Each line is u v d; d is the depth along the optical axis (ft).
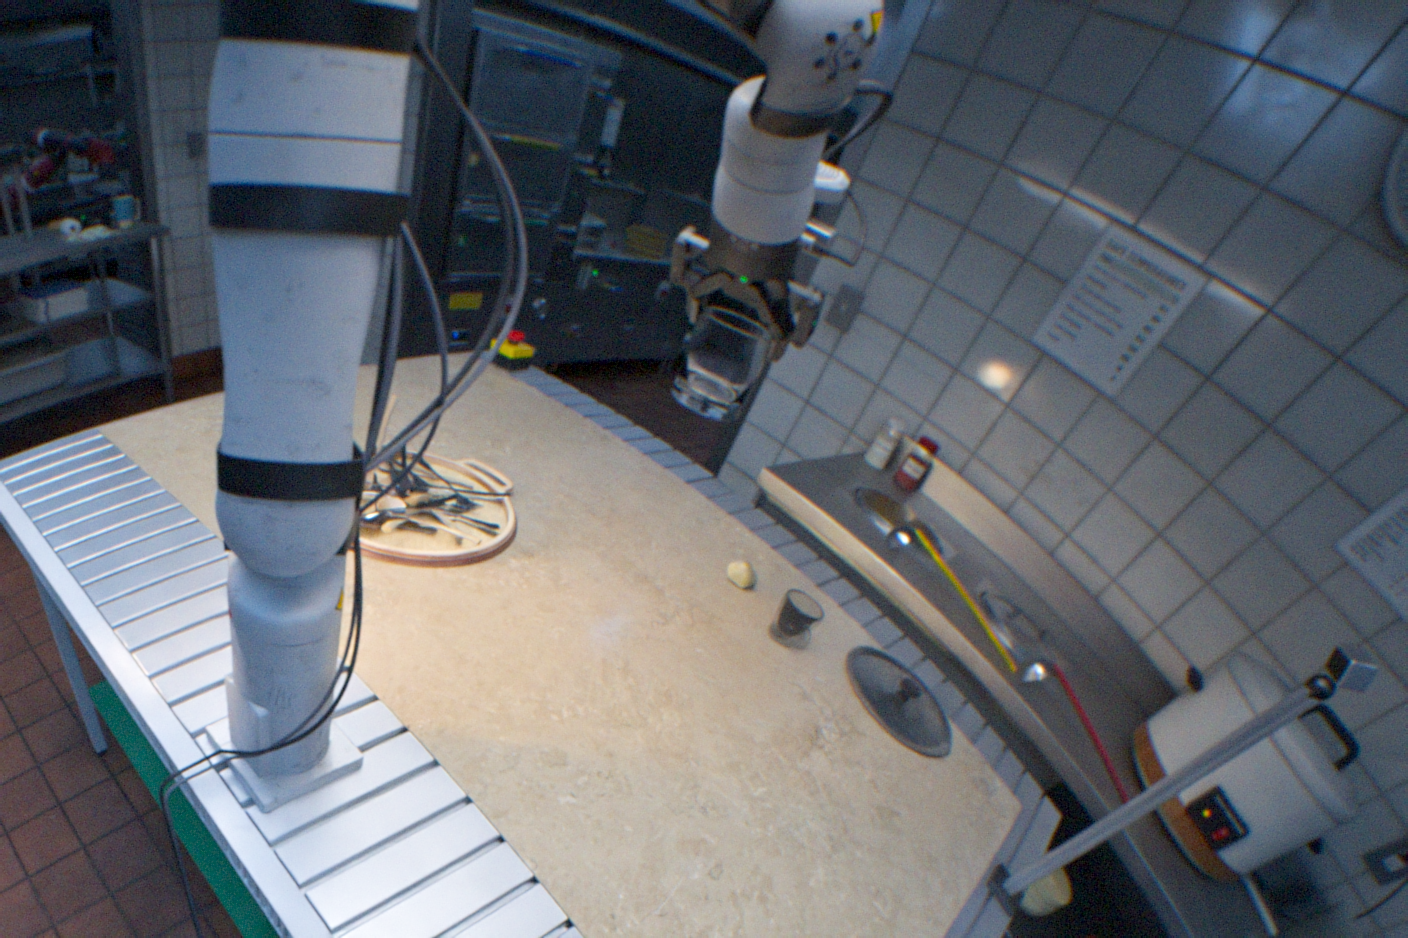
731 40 4.300
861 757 2.262
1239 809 1.544
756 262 0.934
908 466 3.193
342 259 0.720
